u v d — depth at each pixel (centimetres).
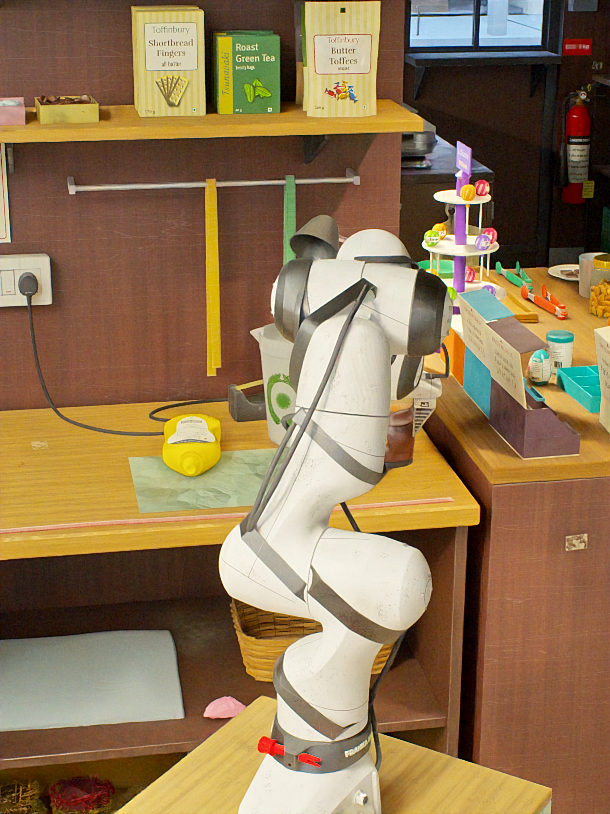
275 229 279.4
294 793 180.4
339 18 251.3
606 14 682.3
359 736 183.0
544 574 250.3
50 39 261.0
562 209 709.4
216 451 251.5
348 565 173.8
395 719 256.6
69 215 271.7
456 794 195.7
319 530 178.1
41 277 270.6
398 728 256.2
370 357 174.1
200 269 279.4
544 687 257.6
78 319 278.3
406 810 192.4
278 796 180.8
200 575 297.5
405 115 257.1
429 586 175.5
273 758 184.6
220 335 284.3
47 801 293.1
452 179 470.3
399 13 270.4
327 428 173.7
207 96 269.1
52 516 235.7
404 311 180.4
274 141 274.0
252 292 282.7
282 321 183.2
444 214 474.0
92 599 295.0
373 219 282.2
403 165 479.1
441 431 272.1
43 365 280.0
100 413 279.6
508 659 254.5
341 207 280.3
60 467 254.7
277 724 185.1
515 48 687.2
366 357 173.9
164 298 280.0
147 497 242.7
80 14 260.6
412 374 221.0
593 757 264.3
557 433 245.0
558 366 286.0
